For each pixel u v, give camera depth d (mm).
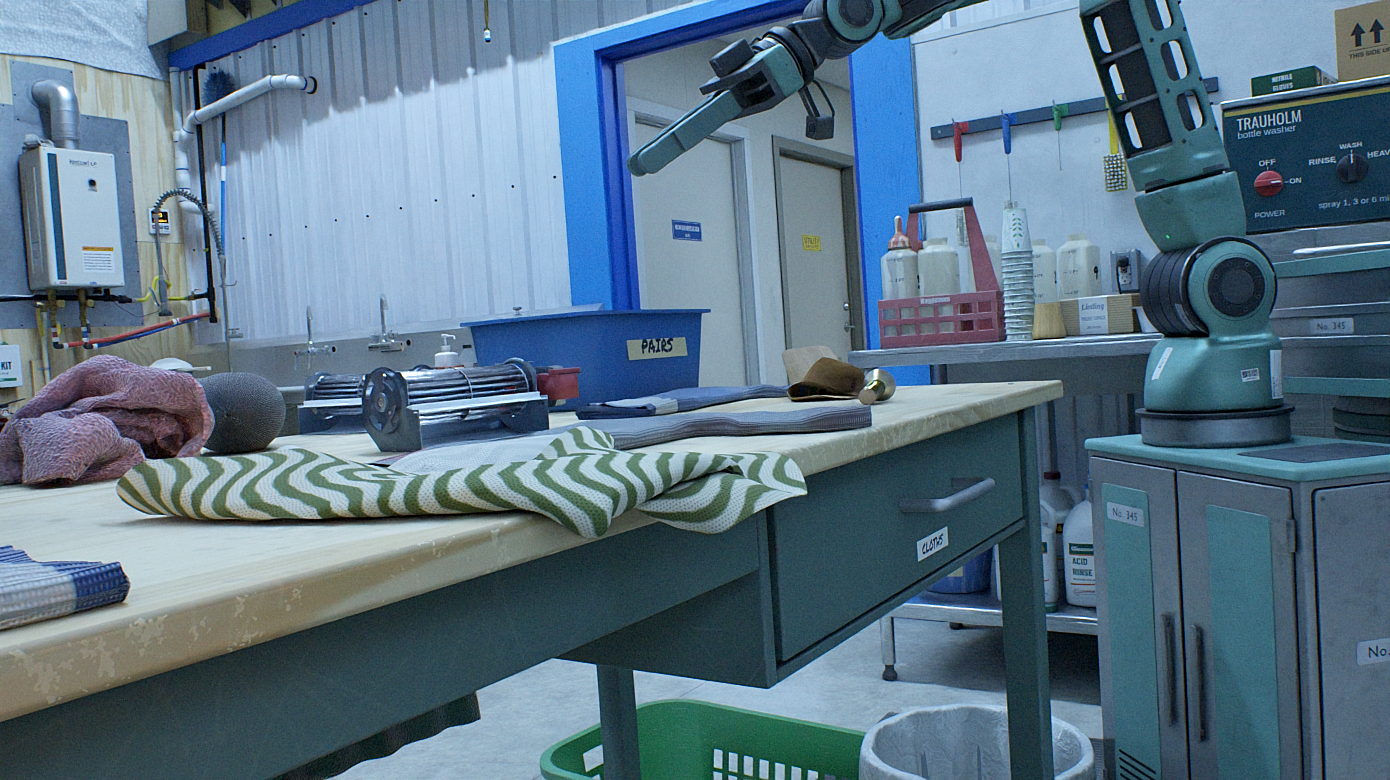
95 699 309
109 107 5321
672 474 463
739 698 2777
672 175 5395
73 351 5130
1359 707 1056
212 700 340
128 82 5408
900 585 809
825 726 1809
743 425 714
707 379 5597
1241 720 1144
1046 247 2998
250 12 5170
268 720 357
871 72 3376
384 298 4487
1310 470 1039
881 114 3367
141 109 5461
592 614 503
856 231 7061
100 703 310
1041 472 3191
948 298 2781
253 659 353
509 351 1207
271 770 357
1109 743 1415
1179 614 1243
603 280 4040
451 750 2542
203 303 5587
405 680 407
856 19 1081
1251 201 2170
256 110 5237
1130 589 1339
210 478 476
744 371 5922
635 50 3963
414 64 4590
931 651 3066
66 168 4894
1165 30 1238
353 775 2424
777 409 973
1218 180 1248
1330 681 1049
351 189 4873
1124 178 2940
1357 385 1230
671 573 559
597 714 2728
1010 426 1060
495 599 449
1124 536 1344
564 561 488
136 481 483
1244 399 1228
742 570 620
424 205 4613
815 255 6720
